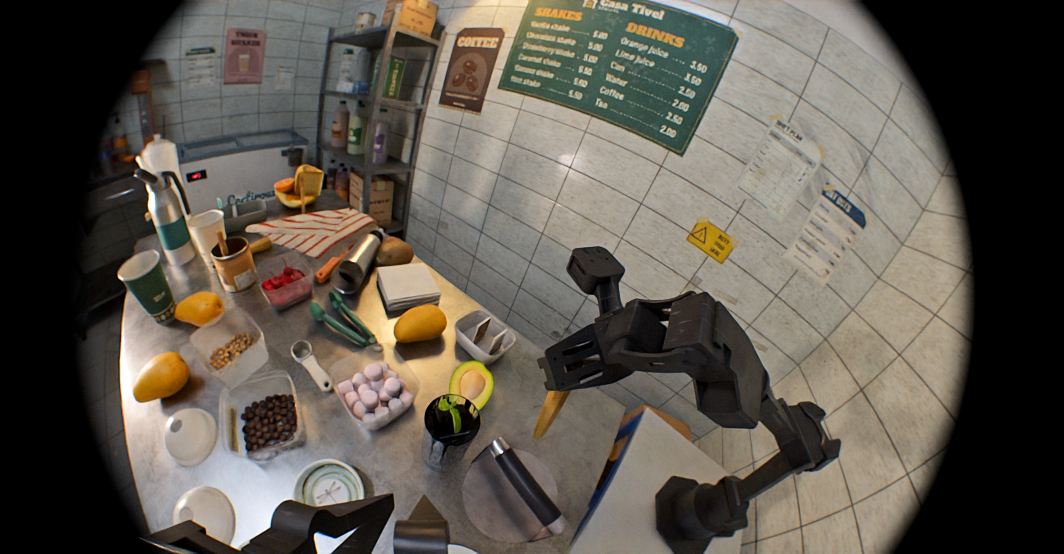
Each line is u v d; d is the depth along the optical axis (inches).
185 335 10.27
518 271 48.18
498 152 40.52
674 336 6.49
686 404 39.74
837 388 17.69
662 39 21.38
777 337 27.77
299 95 53.14
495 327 21.76
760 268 26.67
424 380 16.87
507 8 27.93
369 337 17.11
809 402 9.08
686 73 22.16
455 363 18.90
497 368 19.86
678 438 24.68
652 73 24.27
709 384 7.02
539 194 40.01
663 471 20.89
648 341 7.56
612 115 29.43
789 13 11.12
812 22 9.99
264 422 9.91
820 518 10.63
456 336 20.12
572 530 11.75
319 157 53.03
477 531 10.55
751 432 28.64
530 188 40.38
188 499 4.34
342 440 11.70
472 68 35.73
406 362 17.42
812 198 19.71
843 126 13.85
